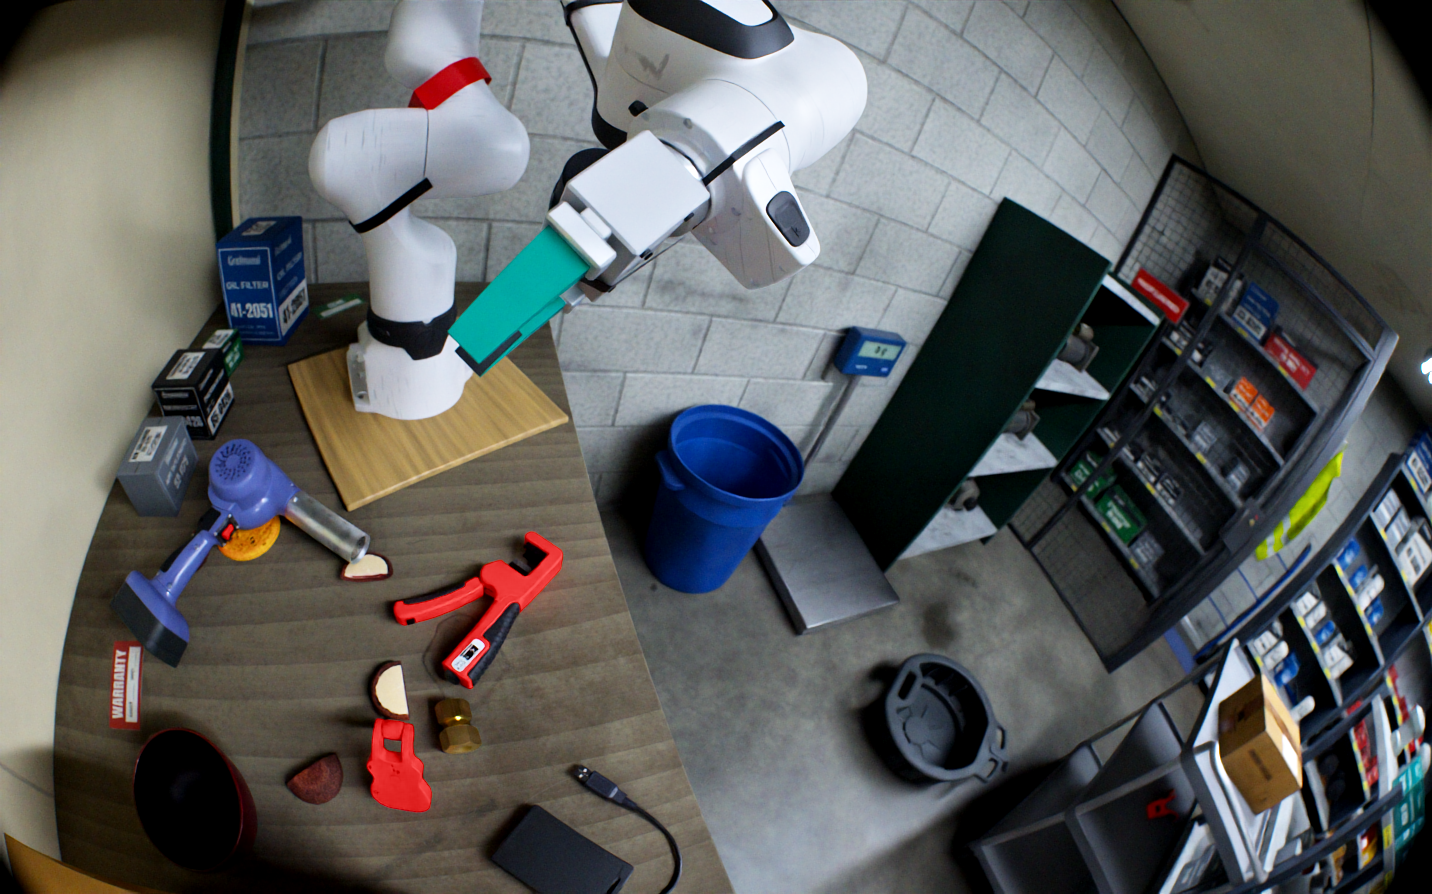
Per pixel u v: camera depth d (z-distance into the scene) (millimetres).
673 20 222
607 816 351
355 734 323
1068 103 1098
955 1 808
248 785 240
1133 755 937
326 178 356
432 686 386
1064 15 841
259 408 528
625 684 452
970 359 1543
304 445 519
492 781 343
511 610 448
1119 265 1776
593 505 609
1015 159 1232
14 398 137
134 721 203
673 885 314
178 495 375
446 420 619
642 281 1194
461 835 298
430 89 381
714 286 1277
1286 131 574
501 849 292
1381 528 806
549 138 868
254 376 563
